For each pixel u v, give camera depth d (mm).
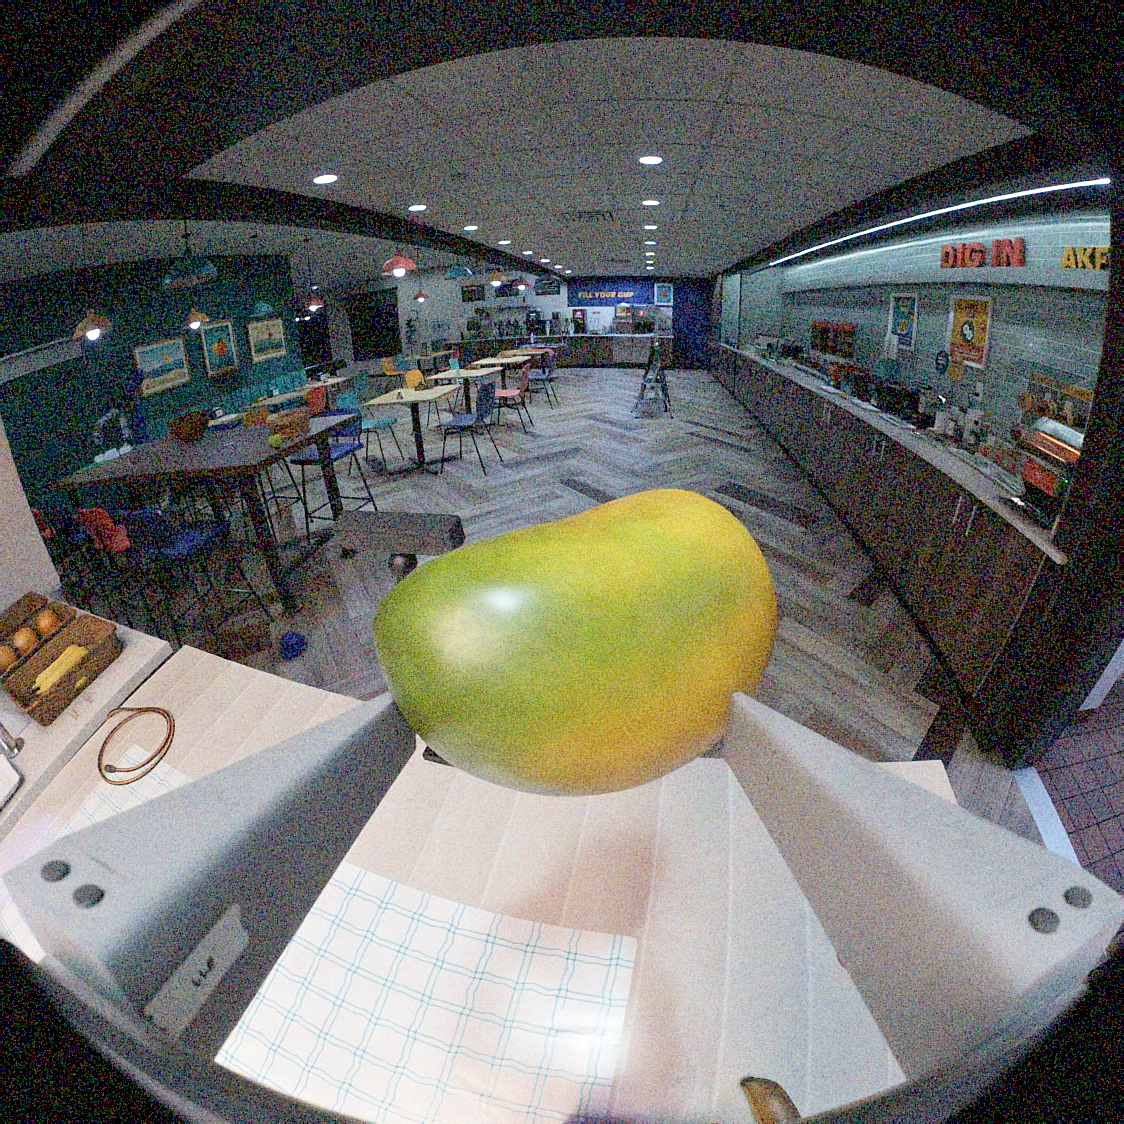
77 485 2137
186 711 560
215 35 385
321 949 304
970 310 2029
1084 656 904
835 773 72
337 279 10023
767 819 91
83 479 2156
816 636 2047
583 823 452
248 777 64
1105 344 684
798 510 3333
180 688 602
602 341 10712
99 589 2557
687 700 116
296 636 2030
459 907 363
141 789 419
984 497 1411
